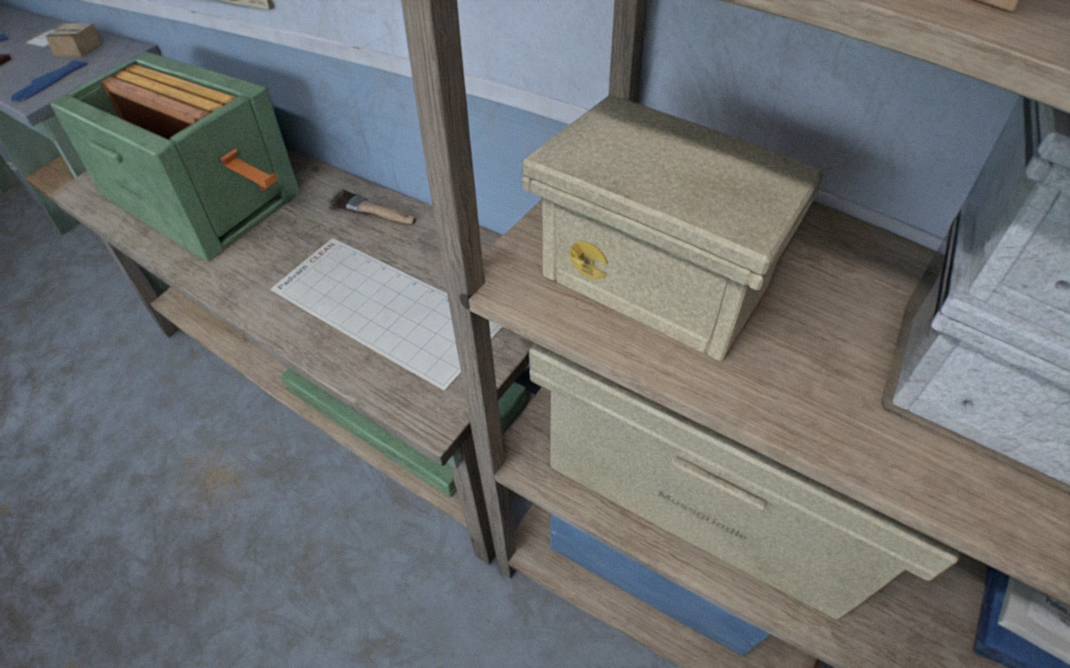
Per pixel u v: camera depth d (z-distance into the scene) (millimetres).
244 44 1382
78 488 1646
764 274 549
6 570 1468
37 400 1854
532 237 808
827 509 690
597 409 826
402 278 1245
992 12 309
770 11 335
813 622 895
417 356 1116
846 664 850
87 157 1347
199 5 1373
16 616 1387
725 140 652
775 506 783
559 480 1069
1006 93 619
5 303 2164
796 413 629
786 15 331
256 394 1874
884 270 769
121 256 1741
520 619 1441
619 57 847
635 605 1345
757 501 784
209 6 1354
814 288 746
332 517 1612
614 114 685
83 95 1306
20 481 1653
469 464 1133
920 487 568
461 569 1524
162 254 1320
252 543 1558
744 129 860
